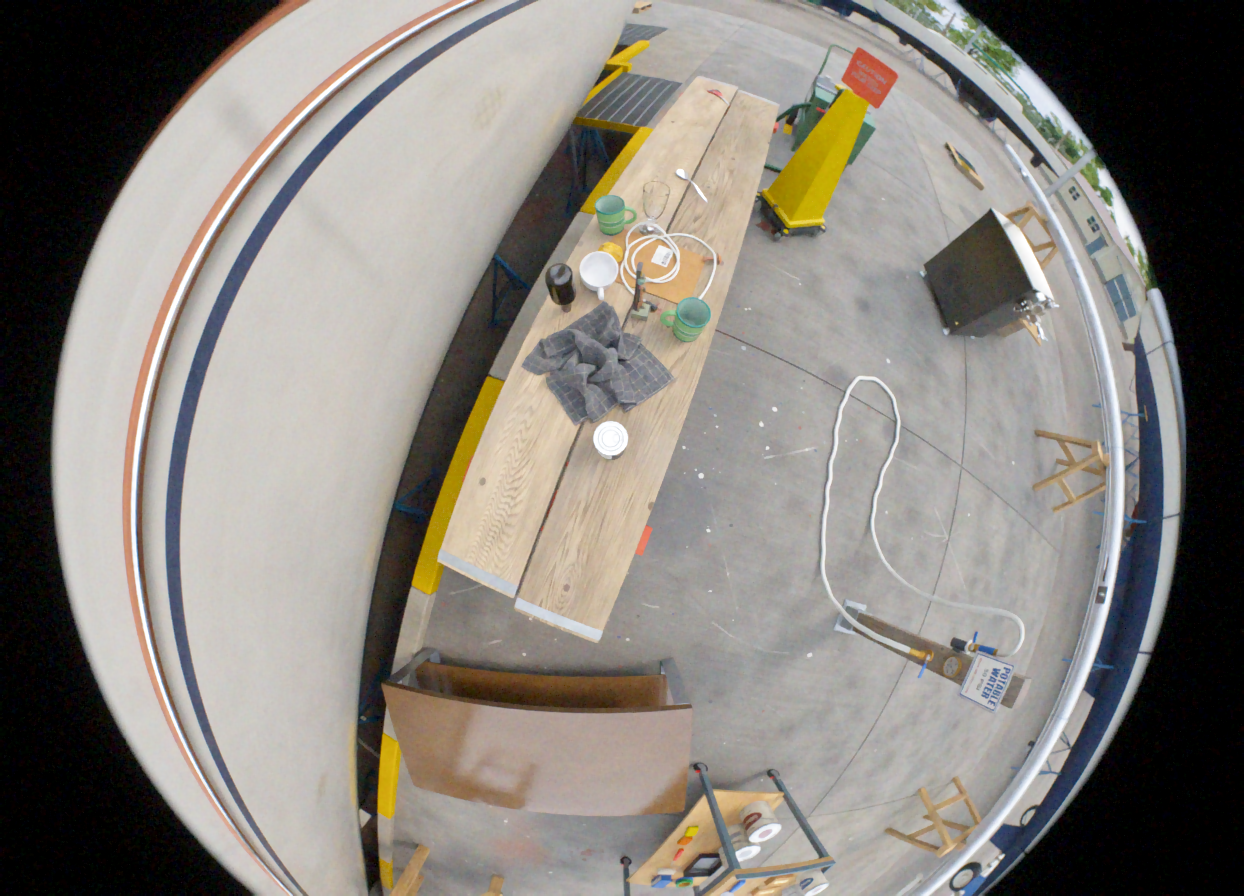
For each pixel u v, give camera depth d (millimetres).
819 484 1546
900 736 1356
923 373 1629
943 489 1549
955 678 656
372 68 194
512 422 910
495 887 1063
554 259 1566
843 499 1539
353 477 684
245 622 340
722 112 1092
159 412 153
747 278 1664
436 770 951
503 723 994
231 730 221
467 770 958
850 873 1104
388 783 1218
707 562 1503
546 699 1269
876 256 1722
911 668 1422
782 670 1440
